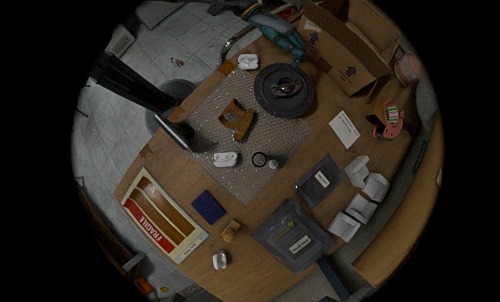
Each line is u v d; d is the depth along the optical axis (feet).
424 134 1.584
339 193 1.668
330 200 1.663
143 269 3.934
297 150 1.676
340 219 1.604
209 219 1.588
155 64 4.262
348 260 1.398
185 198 1.625
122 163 4.102
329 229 1.601
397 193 1.513
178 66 4.273
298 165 1.670
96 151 4.077
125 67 1.829
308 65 1.722
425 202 0.491
